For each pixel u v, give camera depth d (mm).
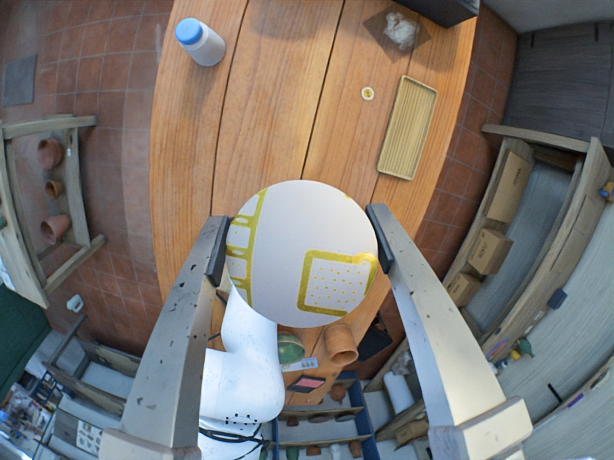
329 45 324
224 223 92
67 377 1016
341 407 2165
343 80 354
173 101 336
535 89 911
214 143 380
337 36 317
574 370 620
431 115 381
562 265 752
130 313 1713
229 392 209
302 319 87
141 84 984
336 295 85
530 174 1258
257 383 228
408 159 425
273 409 220
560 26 569
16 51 541
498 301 1438
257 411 210
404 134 402
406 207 476
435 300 59
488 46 1020
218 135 379
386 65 345
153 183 395
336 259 84
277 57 327
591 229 703
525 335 1055
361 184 443
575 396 469
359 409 1939
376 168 424
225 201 430
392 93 370
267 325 326
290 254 84
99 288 1561
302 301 86
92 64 841
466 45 324
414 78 358
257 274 86
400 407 1740
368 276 84
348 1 286
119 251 1427
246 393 215
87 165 1119
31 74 692
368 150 415
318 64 339
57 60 738
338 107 376
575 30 461
